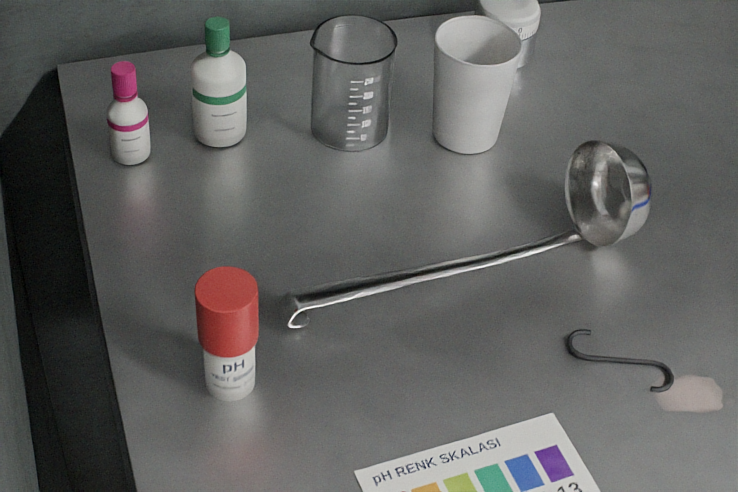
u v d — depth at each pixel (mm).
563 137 1029
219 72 934
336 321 853
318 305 831
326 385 809
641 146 1028
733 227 960
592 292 893
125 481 1558
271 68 1071
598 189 950
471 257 898
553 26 1157
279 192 949
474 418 798
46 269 1246
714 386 832
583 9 1186
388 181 969
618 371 837
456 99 958
